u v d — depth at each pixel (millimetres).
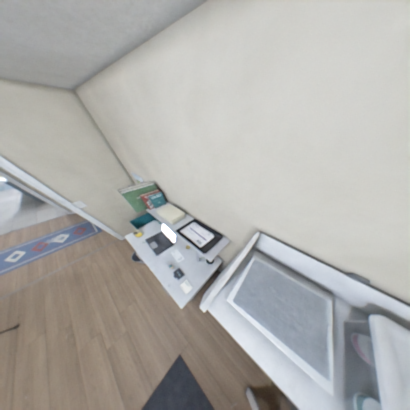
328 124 212
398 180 202
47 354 1034
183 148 506
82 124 998
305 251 437
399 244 254
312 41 172
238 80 252
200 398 891
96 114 897
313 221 344
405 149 180
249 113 276
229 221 649
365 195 240
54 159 999
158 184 1013
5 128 776
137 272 1628
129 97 519
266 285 432
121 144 966
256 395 912
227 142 358
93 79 612
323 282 454
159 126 514
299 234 405
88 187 1282
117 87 528
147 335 1148
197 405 868
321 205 303
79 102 924
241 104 275
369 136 192
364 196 241
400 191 208
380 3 133
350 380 304
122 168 1413
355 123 193
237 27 208
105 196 1458
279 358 329
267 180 354
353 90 176
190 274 1076
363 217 264
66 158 1045
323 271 418
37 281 1493
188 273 1083
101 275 1579
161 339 1131
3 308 1271
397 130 174
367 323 397
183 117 403
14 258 1722
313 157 254
